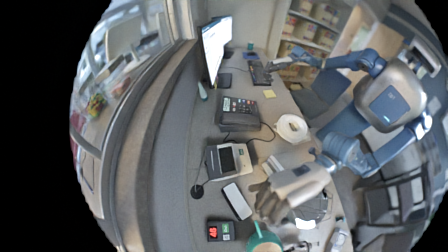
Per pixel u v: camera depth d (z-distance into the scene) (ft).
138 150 0.409
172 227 0.538
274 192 0.615
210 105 1.910
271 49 3.975
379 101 1.218
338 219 1.058
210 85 1.570
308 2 2.129
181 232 0.612
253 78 2.540
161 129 0.838
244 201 1.101
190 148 1.385
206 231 0.826
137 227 0.168
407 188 1.521
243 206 1.064
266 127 1.841
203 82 2.272
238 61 3.127
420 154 1.689
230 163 1.101
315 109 3.722
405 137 0.892
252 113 1.831
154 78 0.787
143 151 0.441
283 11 2.490
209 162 1.045
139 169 0.371
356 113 2.230
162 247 0.282
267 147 1.629
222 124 1.437
